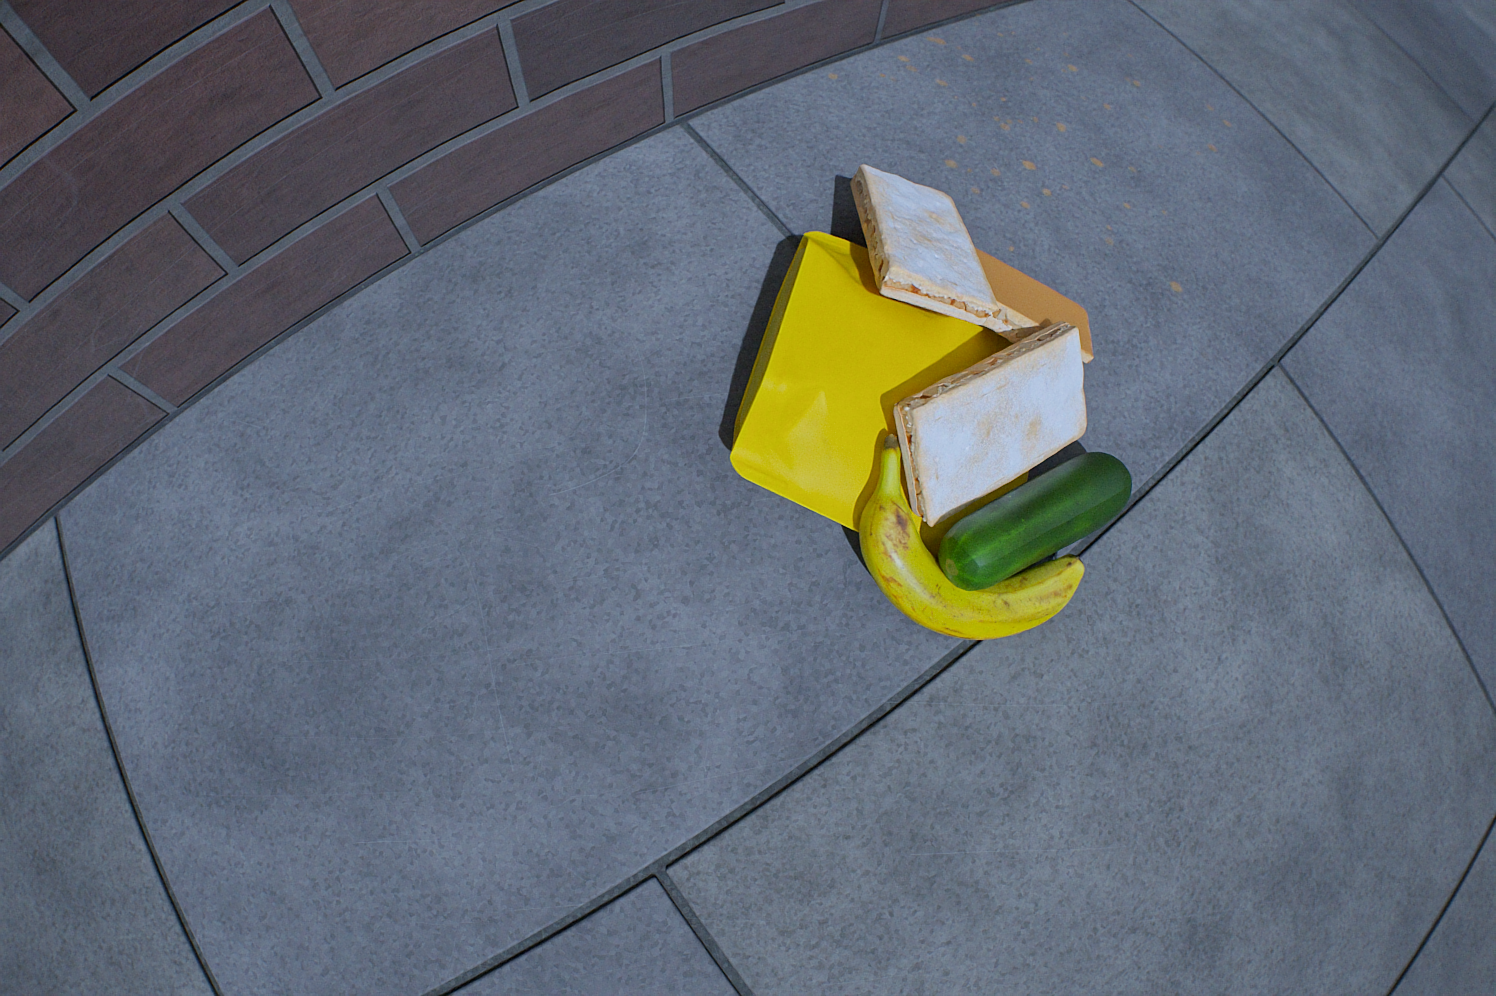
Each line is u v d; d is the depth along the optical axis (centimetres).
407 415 41.8
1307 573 39.2
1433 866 31.9
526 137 43.2
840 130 50.3
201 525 39.2
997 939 32.4
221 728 35.1
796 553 39.4
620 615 38.1
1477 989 28.3
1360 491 41.4
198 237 32.9
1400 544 40.0
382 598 38.1
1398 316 47.4
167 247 31.8
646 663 37.3
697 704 36.6
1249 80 57.1
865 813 34.8
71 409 34.7
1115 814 34.5
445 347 43.4
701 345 43.6
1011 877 33.5
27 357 29.5
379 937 31.8
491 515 39.8
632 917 32.9
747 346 43.6
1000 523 33.9
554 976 31.6
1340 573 39.2
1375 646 37.5
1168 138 52.3
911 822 34.6
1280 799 34.4
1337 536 40.2
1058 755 35.7
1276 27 62.2
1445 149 57.9
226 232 34.0
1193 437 42.7
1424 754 34.7
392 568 38.7
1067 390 37.4
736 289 45.0
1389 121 58.1
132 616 37.0
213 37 24.4
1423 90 62.3
